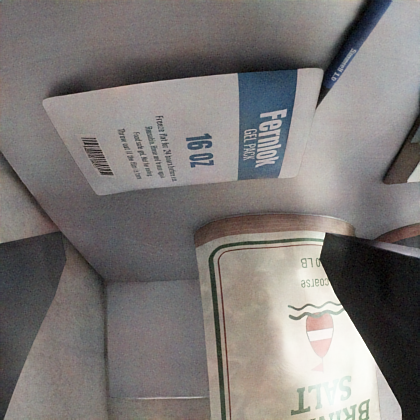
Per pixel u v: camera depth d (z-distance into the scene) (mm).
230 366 302
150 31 161
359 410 302
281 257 351
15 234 270
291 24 164
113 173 244
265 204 356
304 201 358
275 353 301
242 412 278
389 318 65
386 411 472
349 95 218
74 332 397
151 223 371
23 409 215
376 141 269
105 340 530
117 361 499
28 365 251
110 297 556
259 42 176
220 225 368
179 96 185
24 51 153
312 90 194
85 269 483
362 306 76
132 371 492
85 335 439
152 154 223
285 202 356
